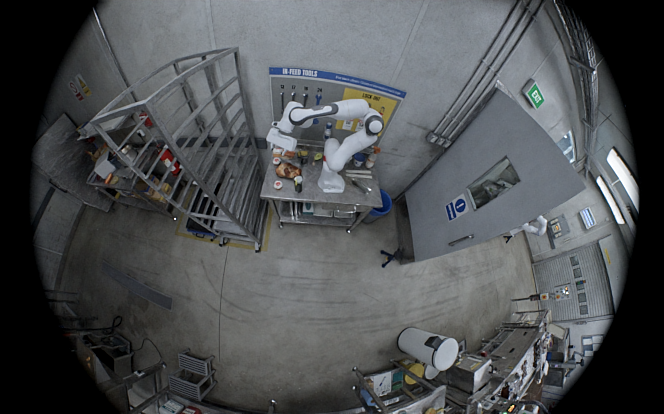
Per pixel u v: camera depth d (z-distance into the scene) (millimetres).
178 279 1213
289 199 1141
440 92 847
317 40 627
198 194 1646
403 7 415
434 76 752
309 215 1744
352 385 1003
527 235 2722
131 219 1278
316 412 743
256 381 863
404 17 465
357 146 870
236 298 1336
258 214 1653
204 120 1007
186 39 422
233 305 1286
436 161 1510
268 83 845
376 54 692
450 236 1185
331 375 1060
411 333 1284
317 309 1468
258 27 511
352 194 1256
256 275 1526
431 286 1784
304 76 817
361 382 876
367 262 1848
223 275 1424
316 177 1274
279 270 1614
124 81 382
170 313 961
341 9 466
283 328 1287
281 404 747
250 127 1041
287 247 1768
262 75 788
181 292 1151
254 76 784
